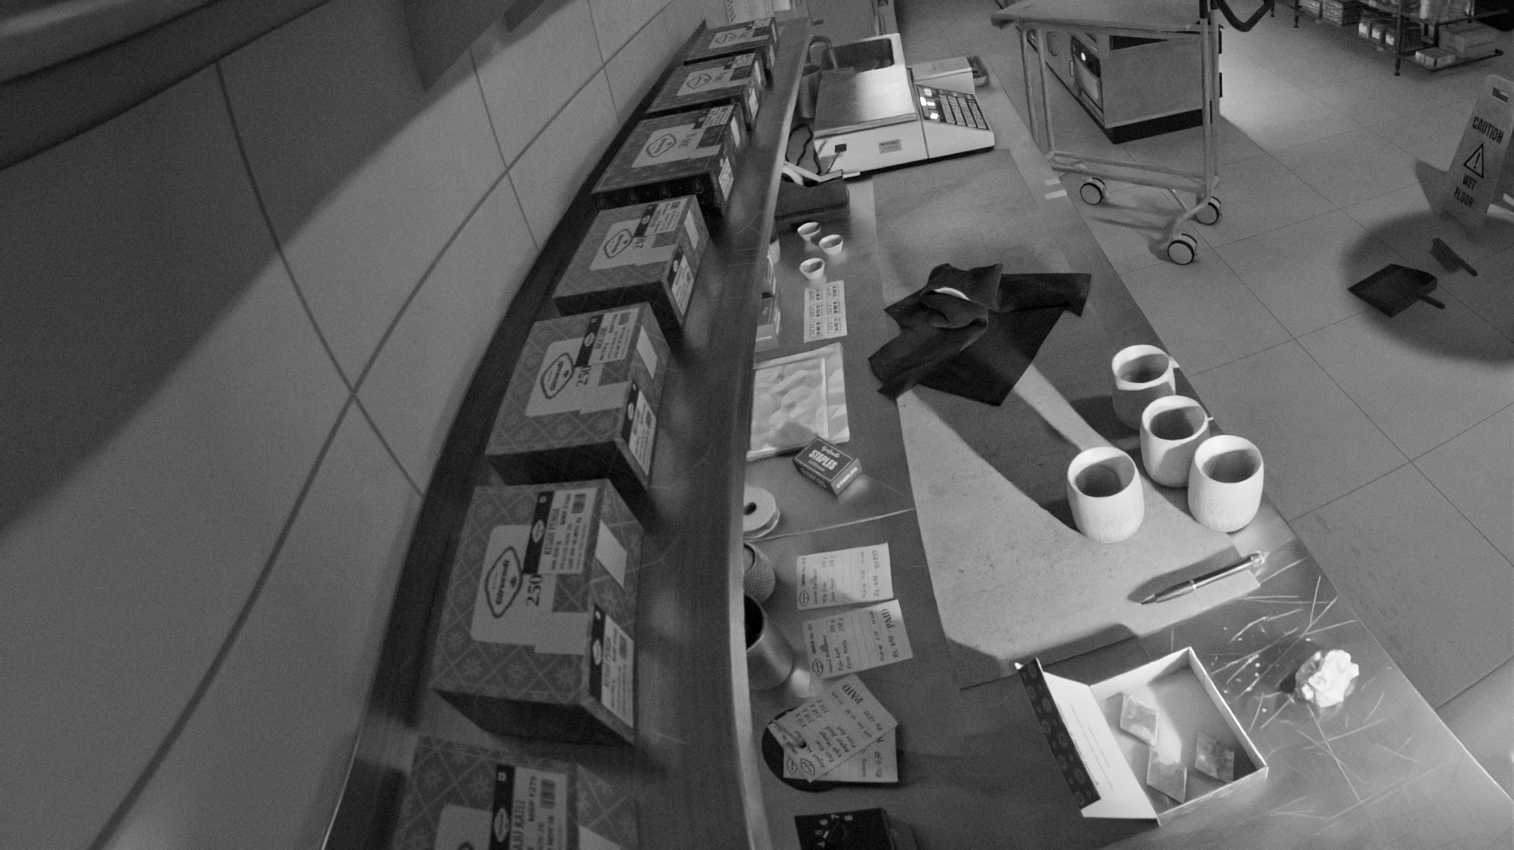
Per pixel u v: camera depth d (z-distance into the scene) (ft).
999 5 20.781
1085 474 2.296
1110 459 2.310
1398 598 4.321
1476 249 8.578
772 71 3.217
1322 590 1.997
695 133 2.163
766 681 1.468
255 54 0.475
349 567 0.374
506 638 0.486
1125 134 11.929
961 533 2.216
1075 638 1.839
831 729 1.384
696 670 0.668
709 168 1.917
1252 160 11.219
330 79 0.707
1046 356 3.165
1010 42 17.446
